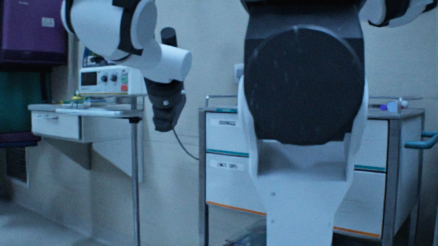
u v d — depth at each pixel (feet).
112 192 7.767
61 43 7.954
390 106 3.158
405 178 3.369
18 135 8.926
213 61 5.997
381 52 4.418
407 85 4.249
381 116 2.964
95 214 8.207
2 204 10.415
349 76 1.118
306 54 1.151
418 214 4.104
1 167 11.391
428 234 4.143
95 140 6.250
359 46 1.269
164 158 6.770
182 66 2.577
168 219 6.794
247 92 1.192
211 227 6.189
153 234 7.066
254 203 3.773
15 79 8.000
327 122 1.129
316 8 1.459
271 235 1.966
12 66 7.869
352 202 3.155
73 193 8.720
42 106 6.705
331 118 1.126
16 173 10.720
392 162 2.927
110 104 6.822
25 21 7.242
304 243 1.930
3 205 10.325
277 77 1.170
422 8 2.339
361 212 3.108
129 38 1.766
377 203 3.020
